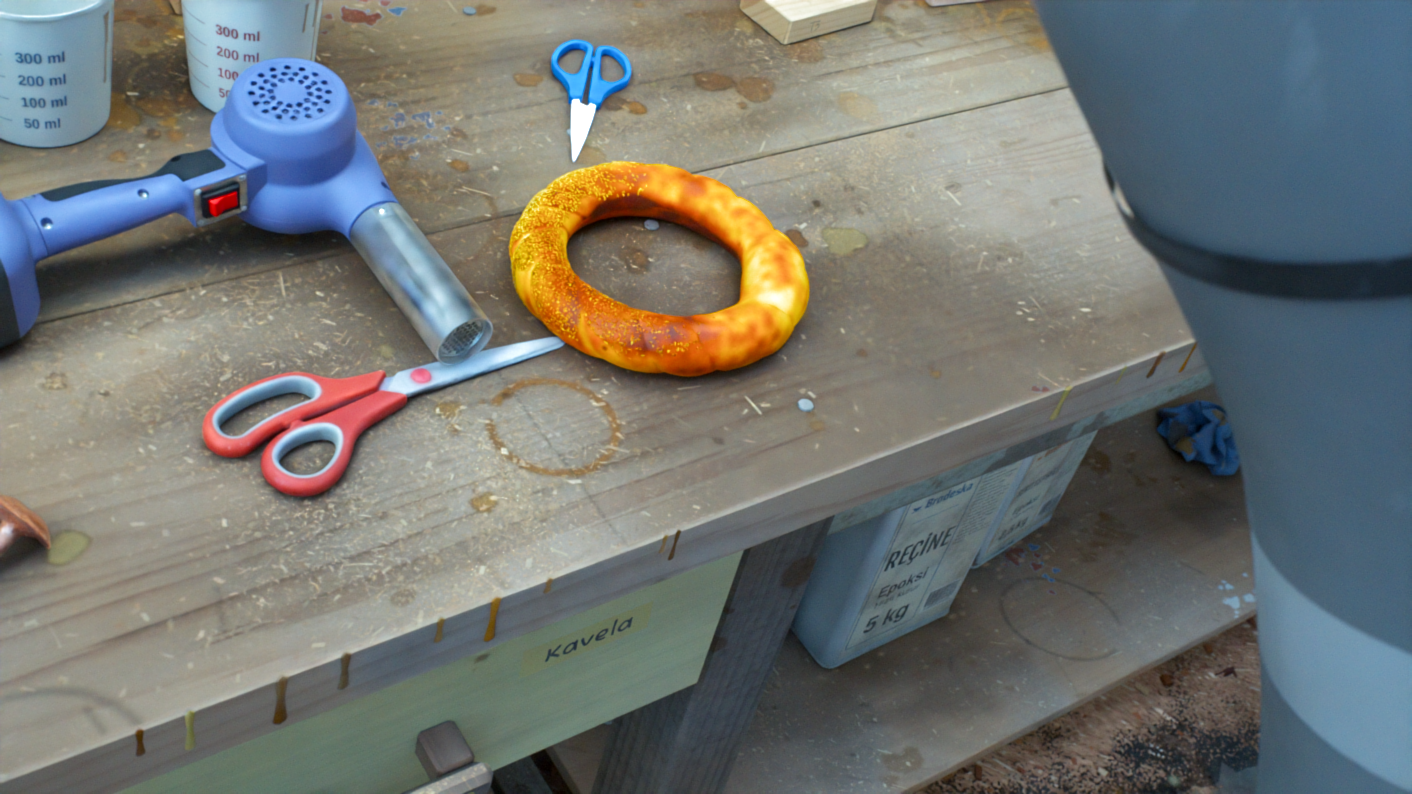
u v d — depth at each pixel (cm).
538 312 89.6
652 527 82.2
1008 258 105.5
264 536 76.6
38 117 91.4
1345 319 25.5
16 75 89.1
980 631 165.6
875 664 159.5
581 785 142.7
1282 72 22.9
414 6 112.2
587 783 143.0
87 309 85.0
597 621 87.4
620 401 88.3
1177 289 29.5
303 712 74.3
